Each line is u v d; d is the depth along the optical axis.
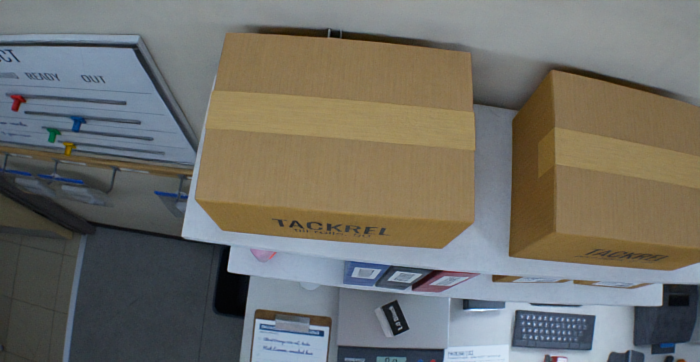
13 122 1.056
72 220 2.167
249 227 0.640
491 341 1.463
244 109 0.562
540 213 0.586
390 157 0.552
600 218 0.540
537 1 0.536
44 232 2.241
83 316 2.288
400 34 0.645
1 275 2.316
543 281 0.994
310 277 1.012
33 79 0.824
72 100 0.892
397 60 0.590
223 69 0.578
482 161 0.727
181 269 2.395
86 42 0.687
